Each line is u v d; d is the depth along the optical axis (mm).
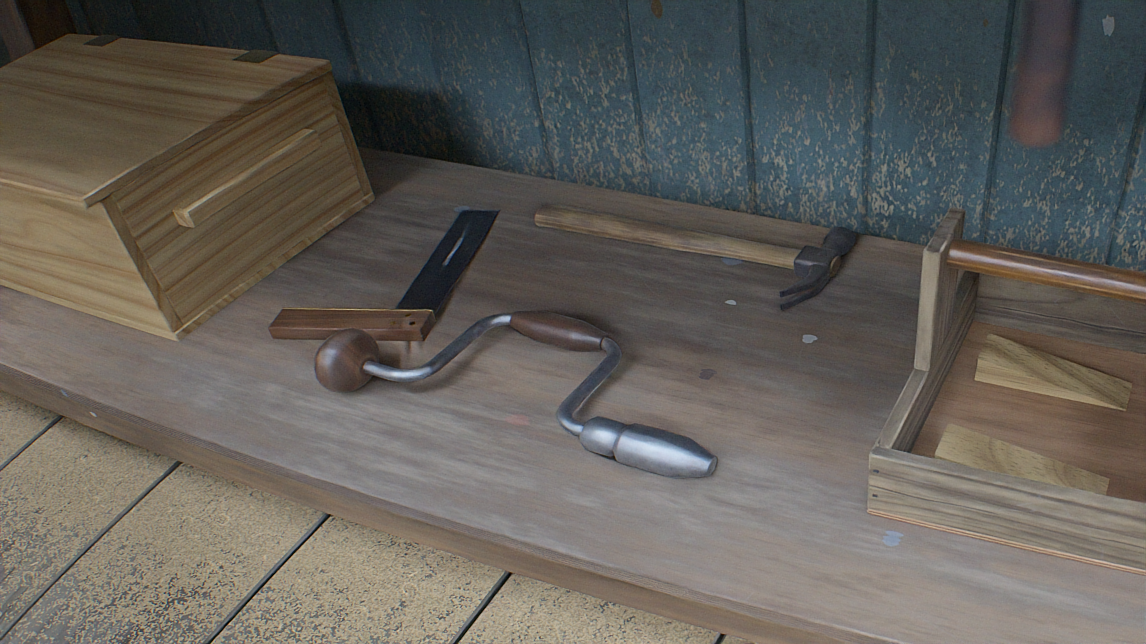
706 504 745
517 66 1153
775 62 1057
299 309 886
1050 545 712
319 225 1005
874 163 1116
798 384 862
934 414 829
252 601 869
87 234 780
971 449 763
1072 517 682
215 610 855
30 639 794
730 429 813
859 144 1104
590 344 860
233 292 913
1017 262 703
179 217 818
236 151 871
